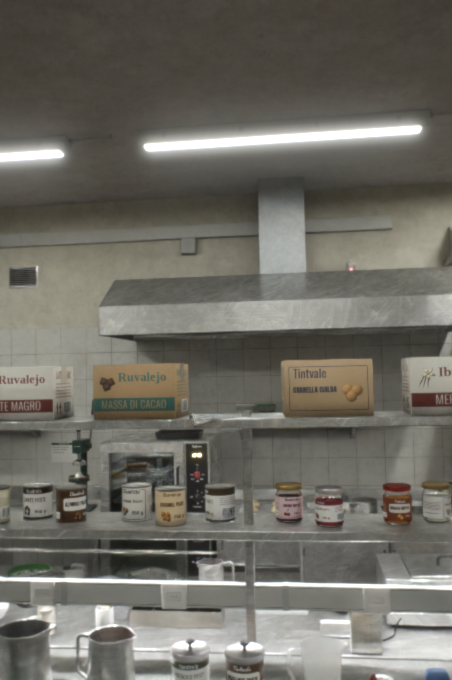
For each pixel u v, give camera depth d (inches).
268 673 78.78
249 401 188.49
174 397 83.14
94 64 110.12
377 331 181.94
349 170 171.51
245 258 190.98
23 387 85.99
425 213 184.99
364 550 156.08
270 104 128.14
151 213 195.20
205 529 81.41
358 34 102.17
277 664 81.15
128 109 129.07
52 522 87.18
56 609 93.18
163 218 194.66
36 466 195.75
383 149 155.74
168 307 159.64
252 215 191.28
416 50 107.70
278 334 185.42
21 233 198.50
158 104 126.99
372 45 105.73
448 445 180.92
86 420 83.55
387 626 92.41
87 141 146.17
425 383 79.52
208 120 135.56
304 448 185.90
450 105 130.53
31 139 142.67
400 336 183.89
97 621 93.25
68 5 92.45
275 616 97.11
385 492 181.63
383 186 186.83
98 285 196.30
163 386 83.44
